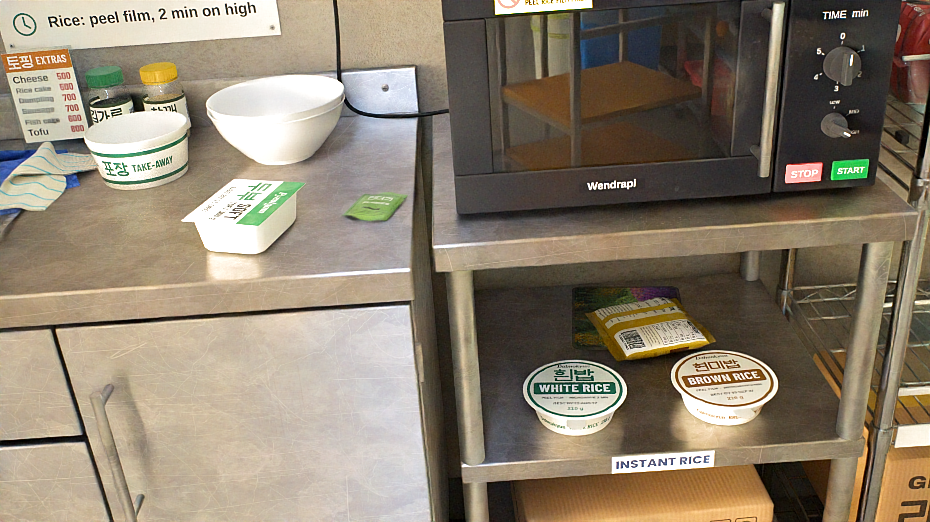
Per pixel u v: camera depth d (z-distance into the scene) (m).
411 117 1.509
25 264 1.113
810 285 1.731
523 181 1.107
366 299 1.055
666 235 1.087
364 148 1.396
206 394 1.121
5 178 1.323
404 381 1.120
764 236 1.091
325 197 1.237
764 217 1.097
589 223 1.113
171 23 1.481
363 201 1.203
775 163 1.107
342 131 1.472
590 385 1.320
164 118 1.387
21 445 1.153
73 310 1.053
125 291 1.043
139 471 1.172
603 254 1.096
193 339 1.086
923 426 1.312
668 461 1.255
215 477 1.179
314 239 1.123
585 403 1.283
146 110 1.448
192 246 1.128
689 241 1.091
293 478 1.183
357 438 1.157
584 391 1.308
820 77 1.058
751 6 1.020
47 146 1.363
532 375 1.351
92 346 1.087
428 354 1.379
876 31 1.035
